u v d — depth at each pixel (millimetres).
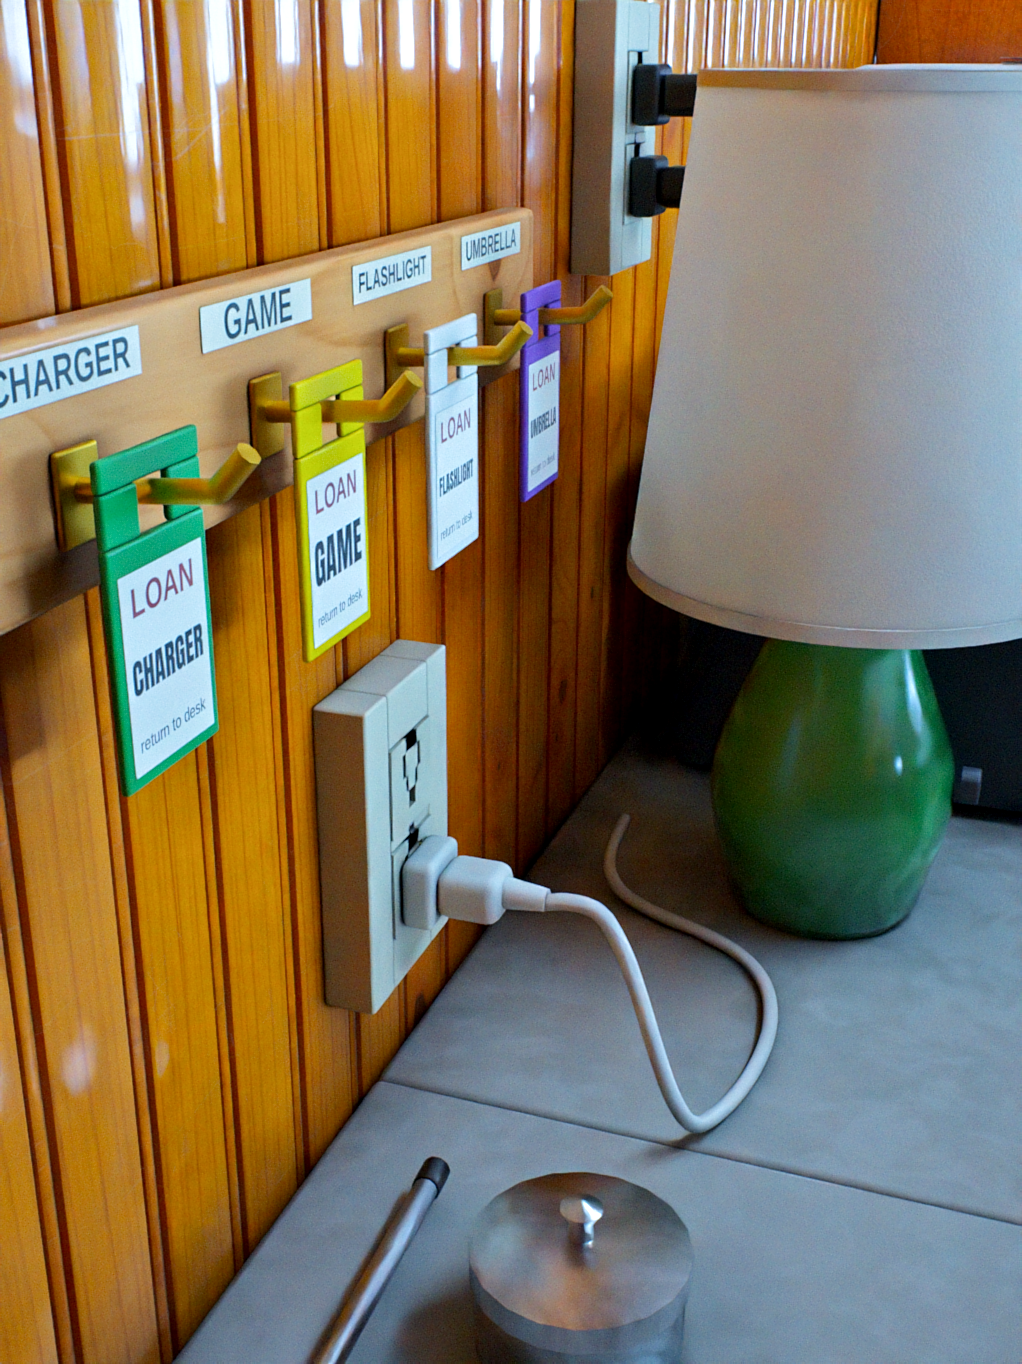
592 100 679
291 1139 543
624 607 888
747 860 694
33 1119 394
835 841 665
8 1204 386
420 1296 497
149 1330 464
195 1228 483
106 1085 423
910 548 579
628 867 761
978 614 590
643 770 865
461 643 640
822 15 1226
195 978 462
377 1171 553
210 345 391
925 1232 526
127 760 342
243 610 461
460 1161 558
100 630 393
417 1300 496
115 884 416
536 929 707
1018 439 578
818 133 550
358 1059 596
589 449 776
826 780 661
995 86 537
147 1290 459
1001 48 1471
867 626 588
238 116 425
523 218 596
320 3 460
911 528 577
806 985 665
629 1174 552
